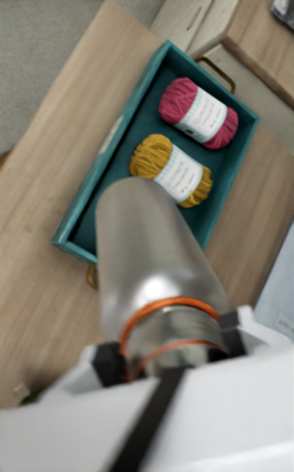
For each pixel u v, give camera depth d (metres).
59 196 0.557
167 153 0.555
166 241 0.237
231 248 0.693
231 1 0.840
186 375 0.127
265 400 0.107
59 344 0.550
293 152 1.030
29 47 1.428
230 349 0.164
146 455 0.092
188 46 0.945
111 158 0.588
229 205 0.694
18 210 0.530
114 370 0.174
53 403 0.140
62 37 1.486
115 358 0.182
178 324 0.185
